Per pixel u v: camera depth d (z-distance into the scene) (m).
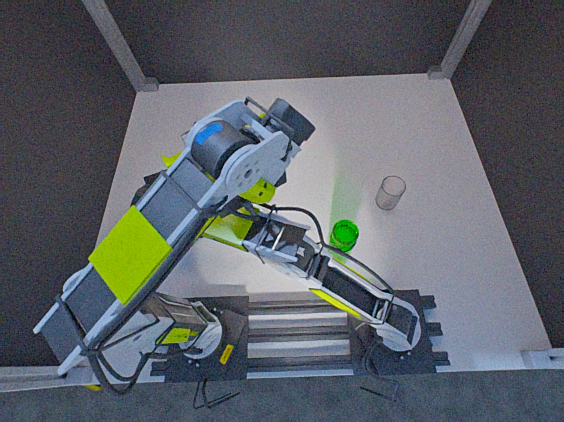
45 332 0.326
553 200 0.726
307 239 0.525
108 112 0.984
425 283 0.823
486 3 0.920
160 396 1.488
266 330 0.750
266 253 0.473
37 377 0.644
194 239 0.303
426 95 1.132
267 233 0.492
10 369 0.575
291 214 0.924
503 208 0.898
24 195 0.665
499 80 0.895
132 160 1.028
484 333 0.764
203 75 1.161
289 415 1.442
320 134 1.061
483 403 1.446
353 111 1.105
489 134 0.948
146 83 1.142
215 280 0.839
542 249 0.764
